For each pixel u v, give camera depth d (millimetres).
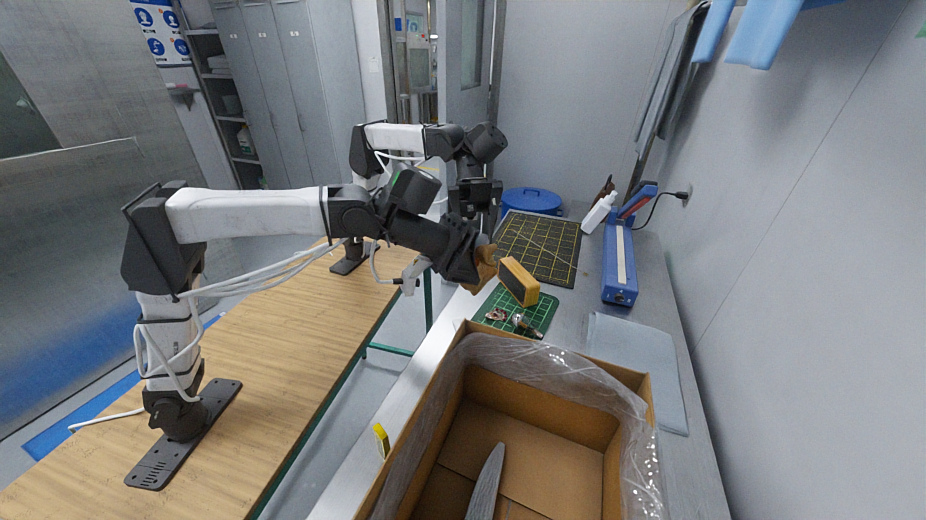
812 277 483
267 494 521
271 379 681
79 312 1467
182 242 391
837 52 542
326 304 885
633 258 932
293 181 2819
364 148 773
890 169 400
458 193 600
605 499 459
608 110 2019
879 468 335
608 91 1970
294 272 442
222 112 2979
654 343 696
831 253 459
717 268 783
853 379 384
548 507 463
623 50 1845
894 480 320
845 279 427
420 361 695
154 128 1607
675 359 673
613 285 825
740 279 673
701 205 975
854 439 367
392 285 955
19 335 1315
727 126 920
